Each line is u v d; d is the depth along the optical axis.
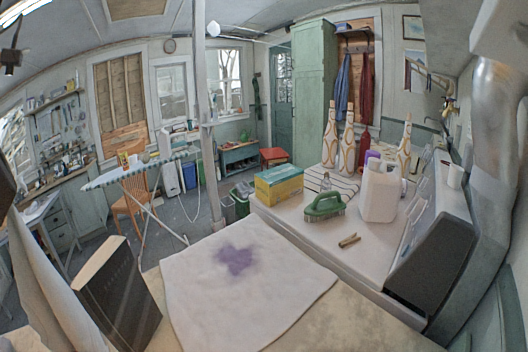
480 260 0.139
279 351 0.251
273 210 0.595
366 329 0.259
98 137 1.905
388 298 0.306
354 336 0.254
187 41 2.498
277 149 2.772
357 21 1.694
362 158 0.785
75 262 1.320
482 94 0.117
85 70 1.465
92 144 1.863
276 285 0.368
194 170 2.968
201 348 0.246
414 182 0.737
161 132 1.305
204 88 1.523
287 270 0.401
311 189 0.699
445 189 0.264
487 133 0.121
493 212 0.122
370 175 0.471
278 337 0.273
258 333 0.278
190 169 2.902
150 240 1.869
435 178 0.358
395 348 0.211
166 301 0.314
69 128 1.479
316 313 0.307
